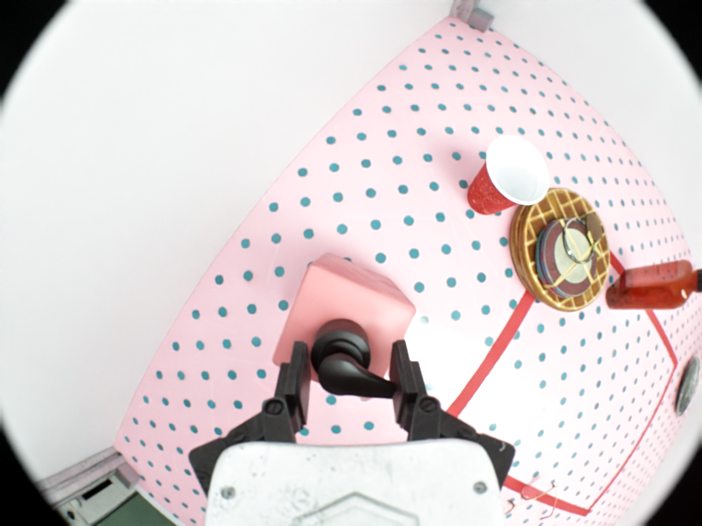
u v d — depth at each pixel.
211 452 0.100
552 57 0.381
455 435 0.110
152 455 0.341
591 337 0.357
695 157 0.216
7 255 0.078
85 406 0.227
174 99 0.159
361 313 0.186
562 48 0.343
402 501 0.070
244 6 0.141
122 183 0.164
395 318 0.189
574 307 0.326
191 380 0.357
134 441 0.343
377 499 0.071
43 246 0.114
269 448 0.087
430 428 0.110
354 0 0.222
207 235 0.322
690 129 0.189
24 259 0.097
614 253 0.371
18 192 0.074
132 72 0.112
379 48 0.346
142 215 0.204
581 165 0.387
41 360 0.135
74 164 0.113
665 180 0.347
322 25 0.224
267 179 0.364
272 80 0.235
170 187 0.217
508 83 0.404
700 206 0.267
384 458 0.085
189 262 0.320
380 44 0.339
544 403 0.348
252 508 0.066
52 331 0.147
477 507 0.065
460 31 0.418
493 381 0.354
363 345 0.160
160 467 0.338
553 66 0.399
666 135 0.271
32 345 0.121
